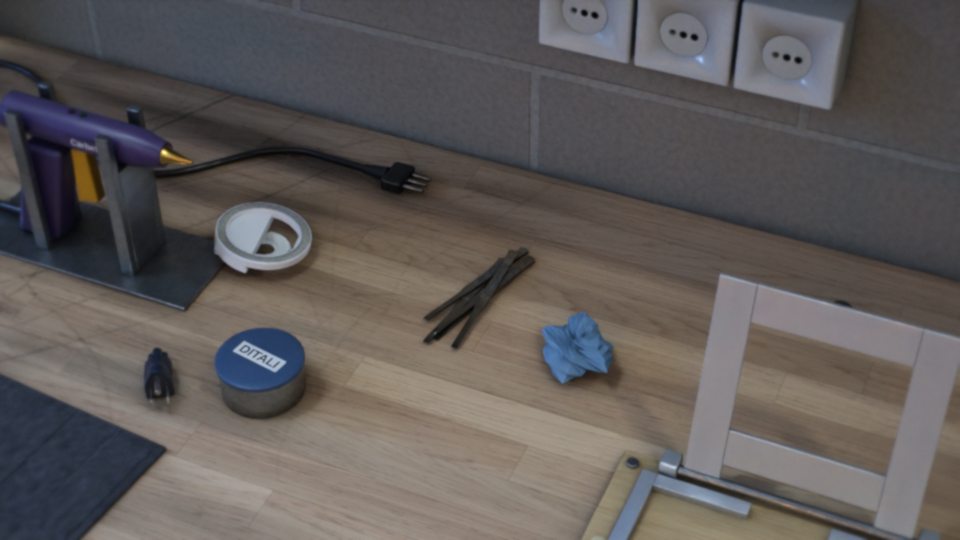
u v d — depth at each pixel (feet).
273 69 5.261
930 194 4.499
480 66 4.891
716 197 4.820
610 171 4.930
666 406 4.181
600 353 4.209
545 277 4.580
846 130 4.485
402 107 5.126
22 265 4.644
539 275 4.587
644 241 4.699
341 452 4.068
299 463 4.041
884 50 4.283
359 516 3.905
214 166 4.985
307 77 5.219
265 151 5.027
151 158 4.313
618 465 3.975
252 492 3.968
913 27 4.207
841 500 3.761
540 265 4.621
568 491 3.960
